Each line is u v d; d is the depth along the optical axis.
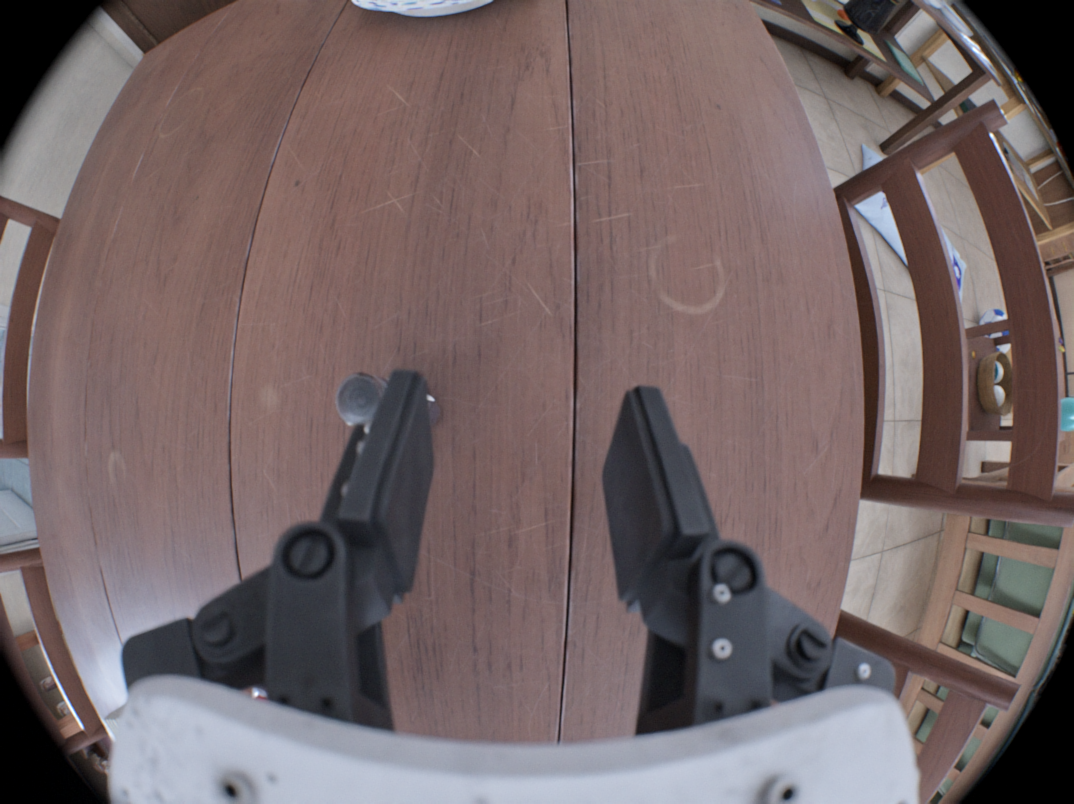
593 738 0.210
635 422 0.082
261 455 0.213
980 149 0.145
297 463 0.213
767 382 0.224
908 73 0.644
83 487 0.203
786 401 0.224
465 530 0.215
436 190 0.223
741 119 0.233
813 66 1.076
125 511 0.205
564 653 0.219
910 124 0.828
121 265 0.213
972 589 0.686
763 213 0.229
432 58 0.228
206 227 0.217
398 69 0.227
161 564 0.205
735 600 0.052
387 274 0.220
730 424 0.222
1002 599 0.482
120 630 0.197
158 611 0.202
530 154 0.226
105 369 0.209
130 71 0.761
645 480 0.073
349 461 0.074
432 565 0.213
